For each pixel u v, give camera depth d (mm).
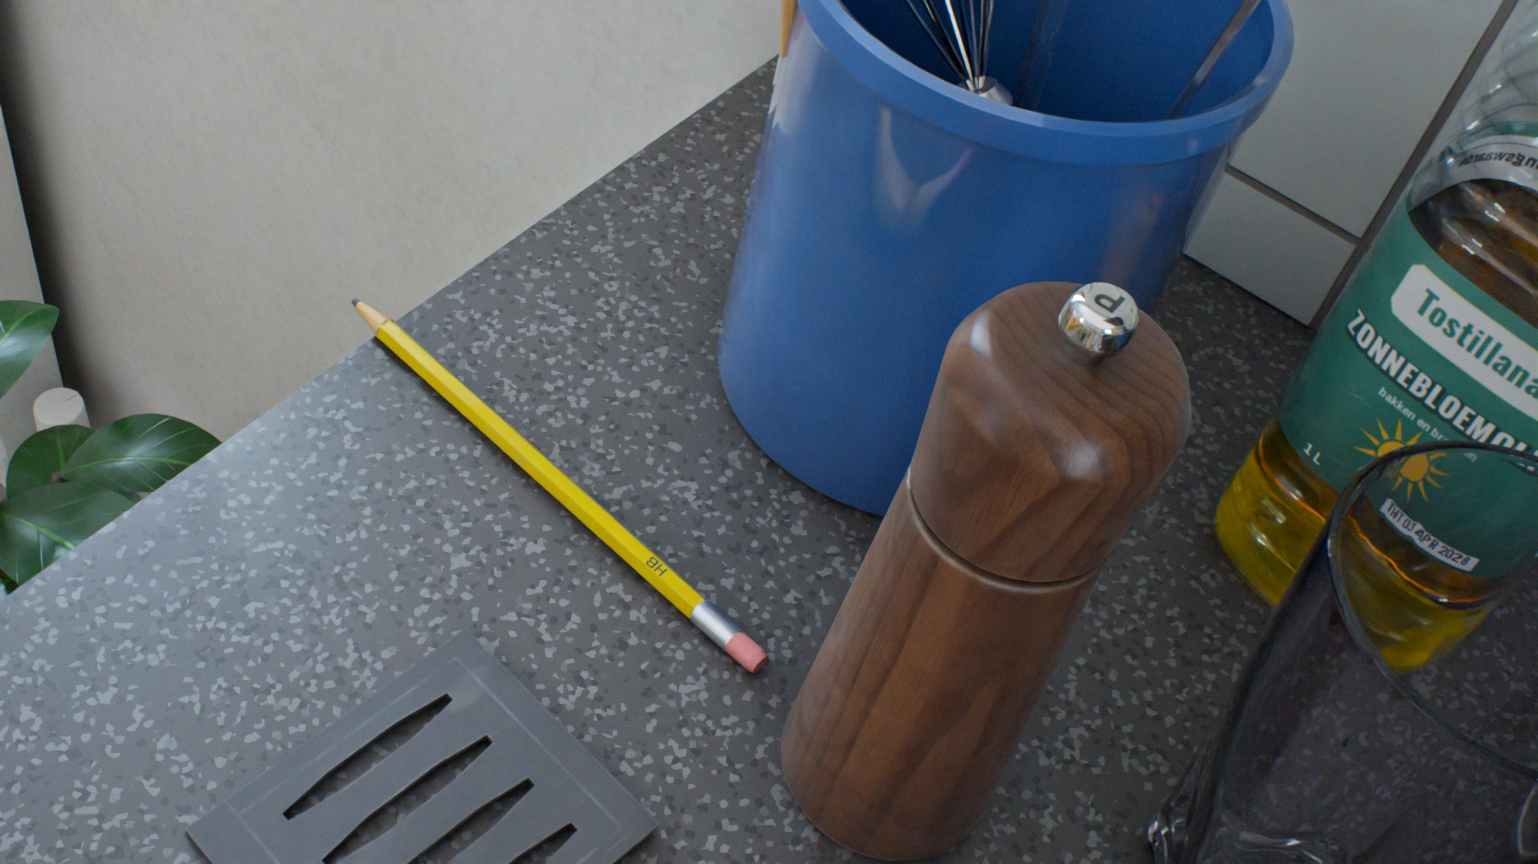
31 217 1301
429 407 498
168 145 1071
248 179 1022
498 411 500
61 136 1177
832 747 392
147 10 992
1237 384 534
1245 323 553
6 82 1192
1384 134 497
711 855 410
